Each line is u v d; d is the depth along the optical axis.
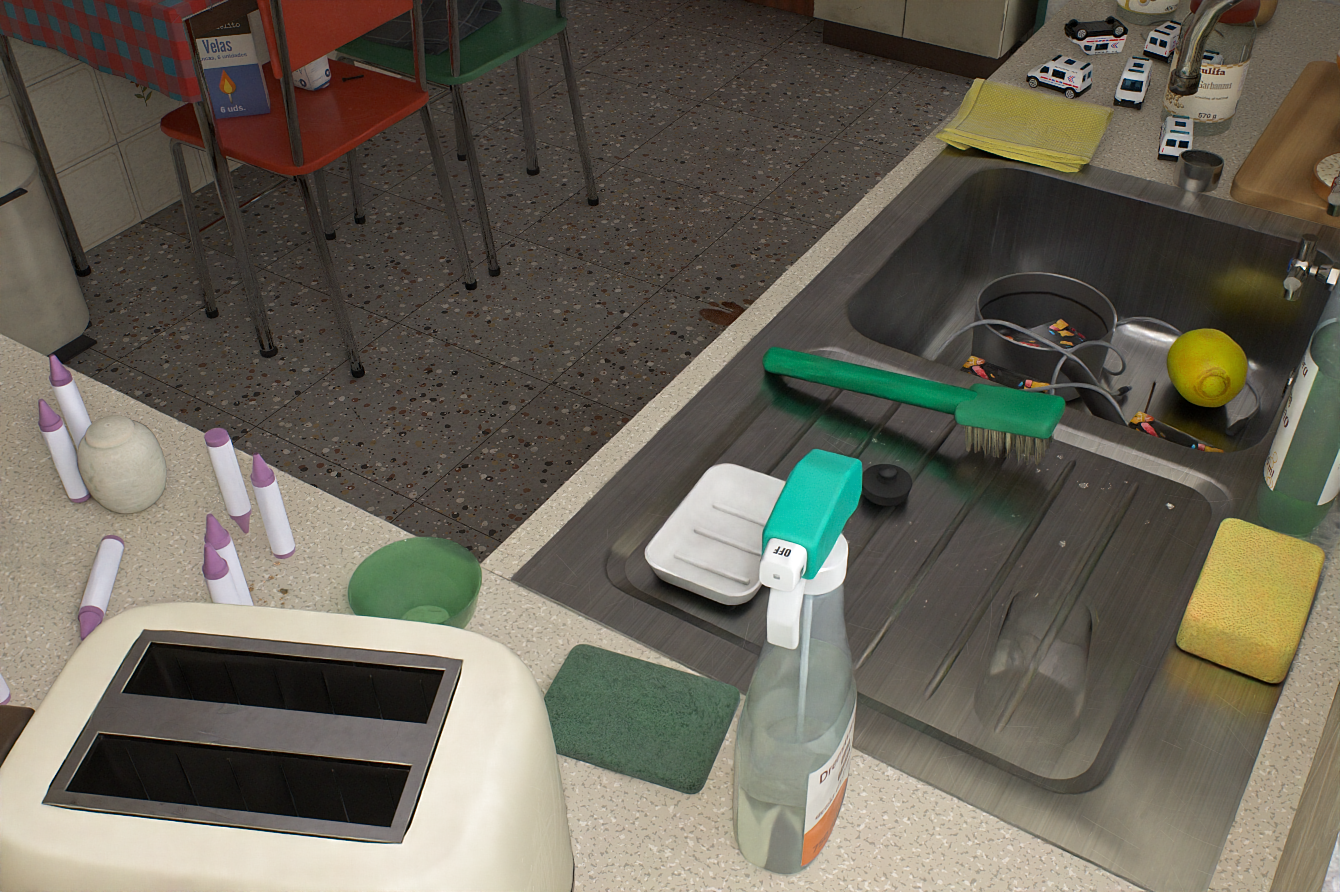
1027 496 1.014
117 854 0.566
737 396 1.103
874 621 0.919
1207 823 0.783
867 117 3.449
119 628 0.665
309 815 0.636
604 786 0.814
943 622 0.917
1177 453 1.038
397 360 2.669
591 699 0.853
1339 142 1.390
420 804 0.583
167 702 0.627
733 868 0.769
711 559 0.961
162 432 1.084
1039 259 1.439
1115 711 0.856
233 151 2.414
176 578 0.956
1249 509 0.988
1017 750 0.834
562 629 0.913
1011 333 1.426
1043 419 0.999
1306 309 1.293
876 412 1.095
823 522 0.607
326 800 0.626
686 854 0.777
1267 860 0.767
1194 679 0.866
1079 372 1.250
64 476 1.000
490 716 0.619
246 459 1.056
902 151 3.304
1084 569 0.950
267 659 0.654
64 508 1.016
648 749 0.822
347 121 2.493
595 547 0.969
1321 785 0.694
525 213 3.104
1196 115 1.427
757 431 1.079
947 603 0.931
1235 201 1.337
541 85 3.627
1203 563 0.951
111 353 2.703
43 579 0.958
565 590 0.937
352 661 0.646
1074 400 1.344
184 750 0.615
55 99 2.811
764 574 0.600
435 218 3.093
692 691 0.857
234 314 2.804
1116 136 1.447
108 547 0.957
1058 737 0.841
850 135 3.374
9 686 0.882
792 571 0.591
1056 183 1.382
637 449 1.058
